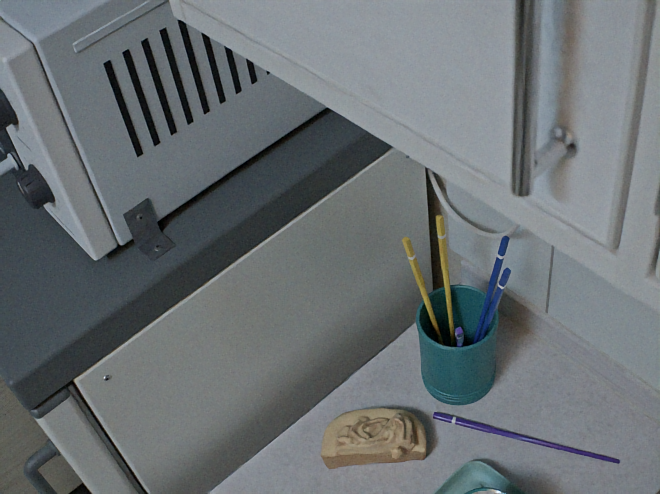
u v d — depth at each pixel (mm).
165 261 845
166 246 856
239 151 893
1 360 783
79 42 692
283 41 523
